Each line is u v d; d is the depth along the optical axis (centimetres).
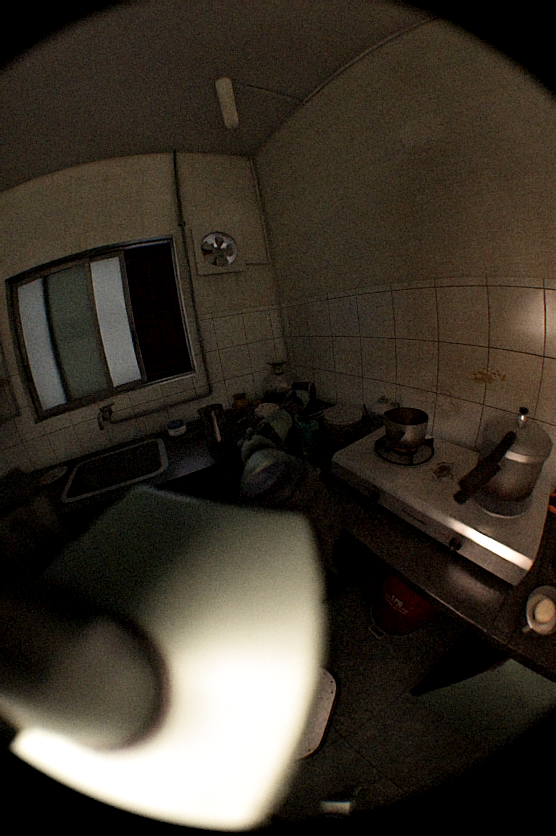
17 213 62.1
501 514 31.6
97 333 116.6
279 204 119.6
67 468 102.5
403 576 37.7
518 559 21.4
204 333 139.8
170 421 142.1
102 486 116.4
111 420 122.9
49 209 73.5
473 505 38.0
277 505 20.0
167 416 140.6
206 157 105.9
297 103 61.8
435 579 33.3
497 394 54.4
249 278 144.4
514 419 35.1
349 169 70.0
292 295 142.6
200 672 5.4
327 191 86.5
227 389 155.0
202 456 104.1
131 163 86.8
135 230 104.8
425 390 81.9
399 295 79.4
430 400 80.8
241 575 10.4
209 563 11.3
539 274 29.9
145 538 13.2
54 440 109.0
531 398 42.9
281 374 141.9
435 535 40.9
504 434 32.9
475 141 22.6
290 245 126.8
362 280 93.4
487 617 19.3
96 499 78.4
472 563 32.2
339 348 120.6
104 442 124.9
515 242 32.6
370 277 89.0
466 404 66.5
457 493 28.8
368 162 60.9
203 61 26.8
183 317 138.2
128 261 149.5
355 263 92.9
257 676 5.2
